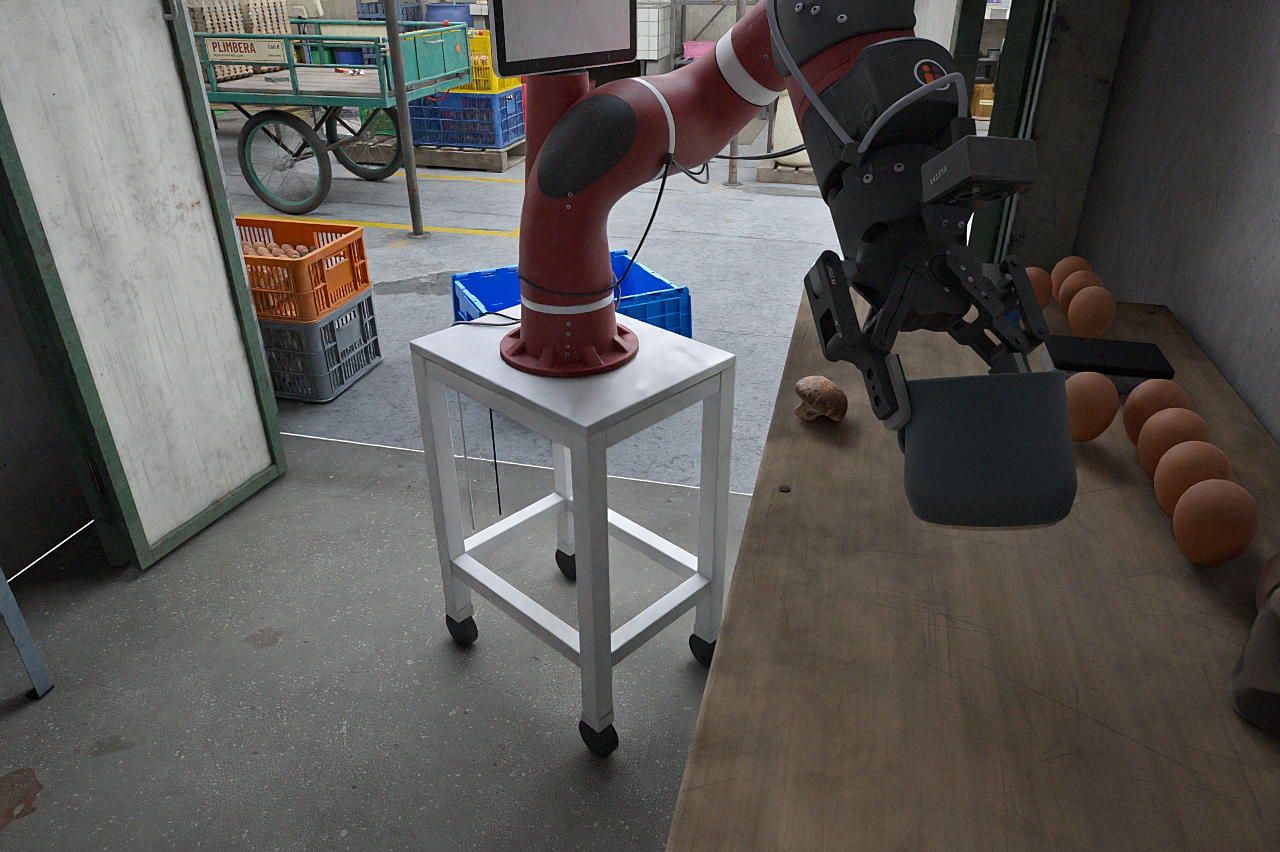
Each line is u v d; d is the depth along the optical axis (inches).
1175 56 41.04
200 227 70.48
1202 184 36.04
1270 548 21.90
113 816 50.92
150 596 68.41
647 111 42.70
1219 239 33.74
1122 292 44.88
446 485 56.82
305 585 69.60
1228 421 27.87
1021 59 38.91
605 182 43.33
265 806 51.52
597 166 42.52
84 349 62.88
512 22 40.00
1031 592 20.39
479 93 195.33
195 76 67.01
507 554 73.20
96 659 62.28
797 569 21.15
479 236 156.16
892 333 18.75
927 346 33.23
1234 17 34.75
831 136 20.90
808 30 21.68
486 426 93.11
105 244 63.00
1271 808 15.22
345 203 176.99
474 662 62.01
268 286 93.73
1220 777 15.80
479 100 196.50
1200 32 38.22
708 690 17.67
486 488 82.27
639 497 80.90
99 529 69.15
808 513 23.28
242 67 167.94
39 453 71.58
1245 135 32.50
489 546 61.79
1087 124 52.66
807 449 26.30
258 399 79.44
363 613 66.64
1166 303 38.55
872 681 17.89
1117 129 49.13
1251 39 32.94
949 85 19.53
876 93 19.58
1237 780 15.74
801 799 15.39
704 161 48.28
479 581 57.40
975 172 17.08
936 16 46.58
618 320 55.57
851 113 20.46
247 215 168.73
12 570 70.37
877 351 18.56
